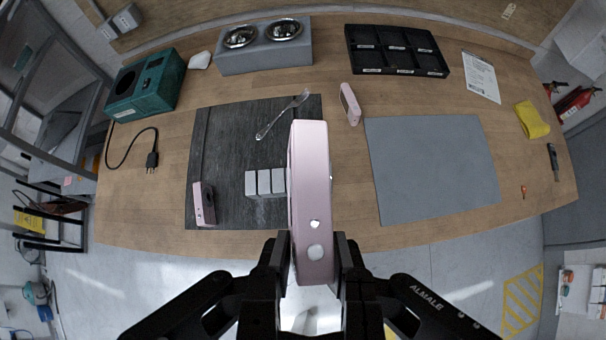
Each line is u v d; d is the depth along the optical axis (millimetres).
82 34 338
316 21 591
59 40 261
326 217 113
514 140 520
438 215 452
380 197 464
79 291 1057
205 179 481
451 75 578
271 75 566
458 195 465
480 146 501
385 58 555
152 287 1175
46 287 895
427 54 592
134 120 527
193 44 593
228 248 442
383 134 505
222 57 491
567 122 967
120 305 1095
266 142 506
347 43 579
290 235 130
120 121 509
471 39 618
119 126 533
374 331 54
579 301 653
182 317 55
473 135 509
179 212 461
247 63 530
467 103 550
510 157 504
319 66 574
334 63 577
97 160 796
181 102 547
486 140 506
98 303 1062
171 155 501
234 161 493
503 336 1044
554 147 501
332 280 106
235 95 548
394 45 565
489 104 553
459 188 469
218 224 453
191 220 454
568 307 751
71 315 932
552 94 879
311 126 123
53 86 440
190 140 513
